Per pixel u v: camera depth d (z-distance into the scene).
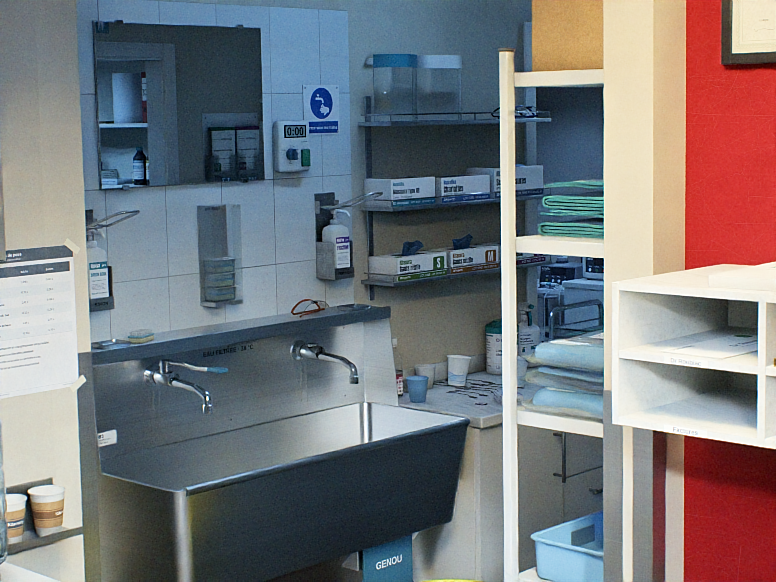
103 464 3.903
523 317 5.159
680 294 2.212
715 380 2.513
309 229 4.485
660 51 2.488
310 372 4.449
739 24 2.459
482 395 4.670
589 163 8.364
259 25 4.287
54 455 3.093
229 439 4.215
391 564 4.240
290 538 3.850
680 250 2.573
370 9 4.623
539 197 5.063
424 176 4.855
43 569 3.092
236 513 3.691
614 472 2.608
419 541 4.579
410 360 4.865
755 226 2.486
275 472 3.755
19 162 2.986
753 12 2.439
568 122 8.436
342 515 3.981
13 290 2.993
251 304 4.335
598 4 2.746
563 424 2.862
